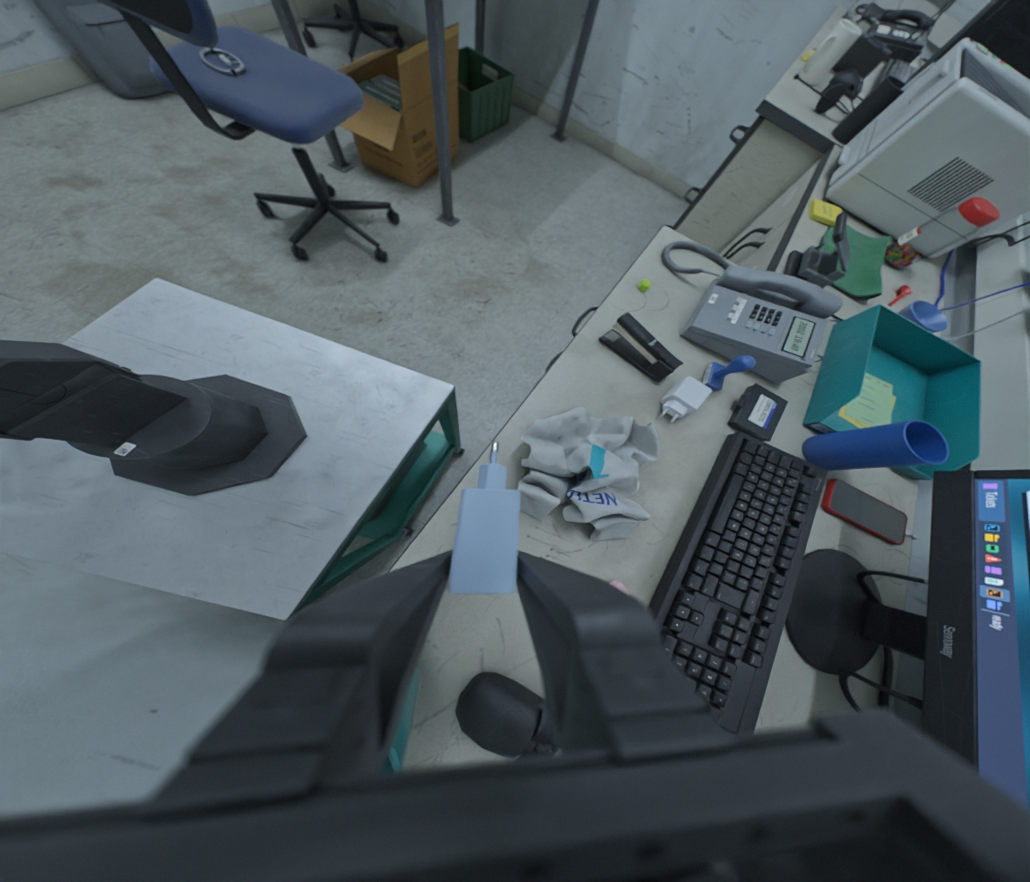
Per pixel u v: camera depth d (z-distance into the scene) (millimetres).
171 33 549
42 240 934
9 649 422
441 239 1280
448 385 415
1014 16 616
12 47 971
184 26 530
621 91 1451
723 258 474
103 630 506
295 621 53
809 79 766
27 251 916
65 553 282
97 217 990
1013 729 204
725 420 395
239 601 301
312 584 319
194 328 362
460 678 251
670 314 427
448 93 1183
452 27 1025
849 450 358
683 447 368
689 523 333
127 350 340
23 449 296
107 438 239
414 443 386
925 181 541
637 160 1671
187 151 1129
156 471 308
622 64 1370
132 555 292
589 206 1552
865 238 606
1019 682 212
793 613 330
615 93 1465
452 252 1274
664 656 54
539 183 1516
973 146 488
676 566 306
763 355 394
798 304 420
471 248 1303
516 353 1205
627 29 1274
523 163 1531
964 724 218
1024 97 543
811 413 423
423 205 1310
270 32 1392
